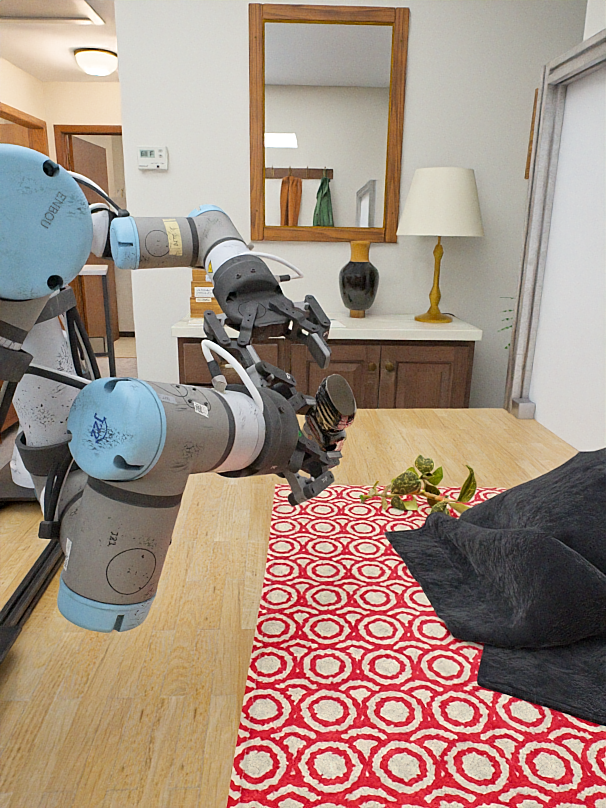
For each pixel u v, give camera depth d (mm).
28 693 492
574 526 559
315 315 676
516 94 2338
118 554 361
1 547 718
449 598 619
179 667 526
